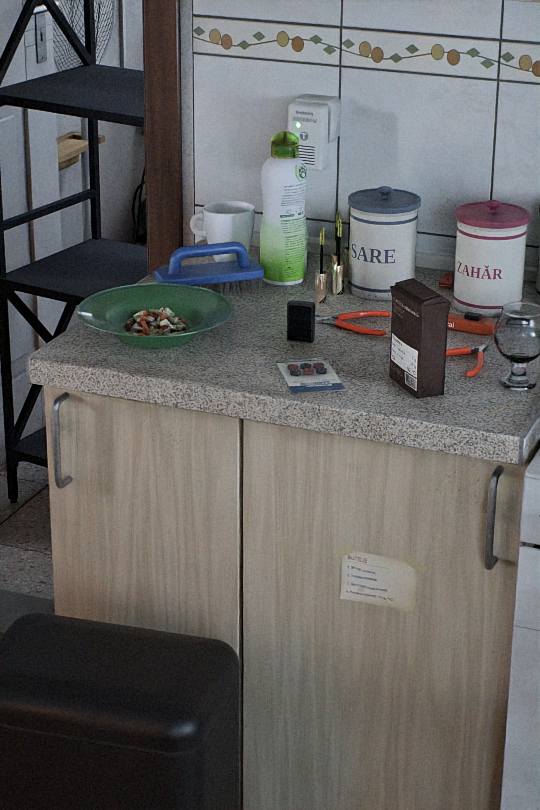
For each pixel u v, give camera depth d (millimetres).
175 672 2102
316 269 2659
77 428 2359
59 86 3518
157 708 2036
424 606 2250
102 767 2060
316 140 2598
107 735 2040
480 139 2574
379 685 2323
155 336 2269
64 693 2065
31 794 2106
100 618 2466
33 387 3803
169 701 2046
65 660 2126
